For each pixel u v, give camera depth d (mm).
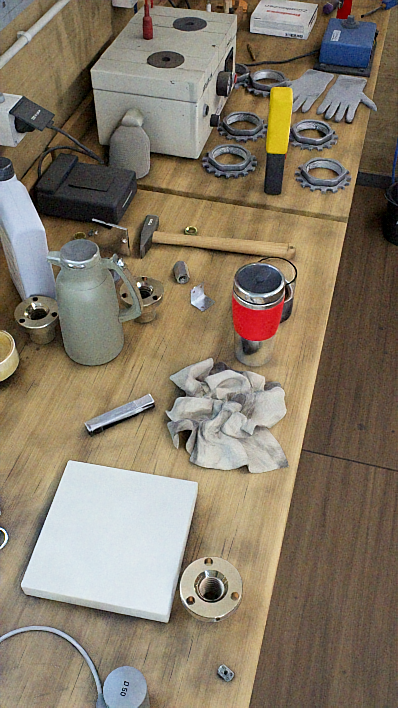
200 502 1012
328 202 1516
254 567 944
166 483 999
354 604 1798
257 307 1072
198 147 1587
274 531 981
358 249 2779
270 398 1098
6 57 1297
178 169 1602
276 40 2071
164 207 1502
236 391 1126
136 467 1053
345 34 1925
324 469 2076
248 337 1132
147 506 974
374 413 2219
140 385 1162
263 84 1821
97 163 1619
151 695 834
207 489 1027
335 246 1413
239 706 826
